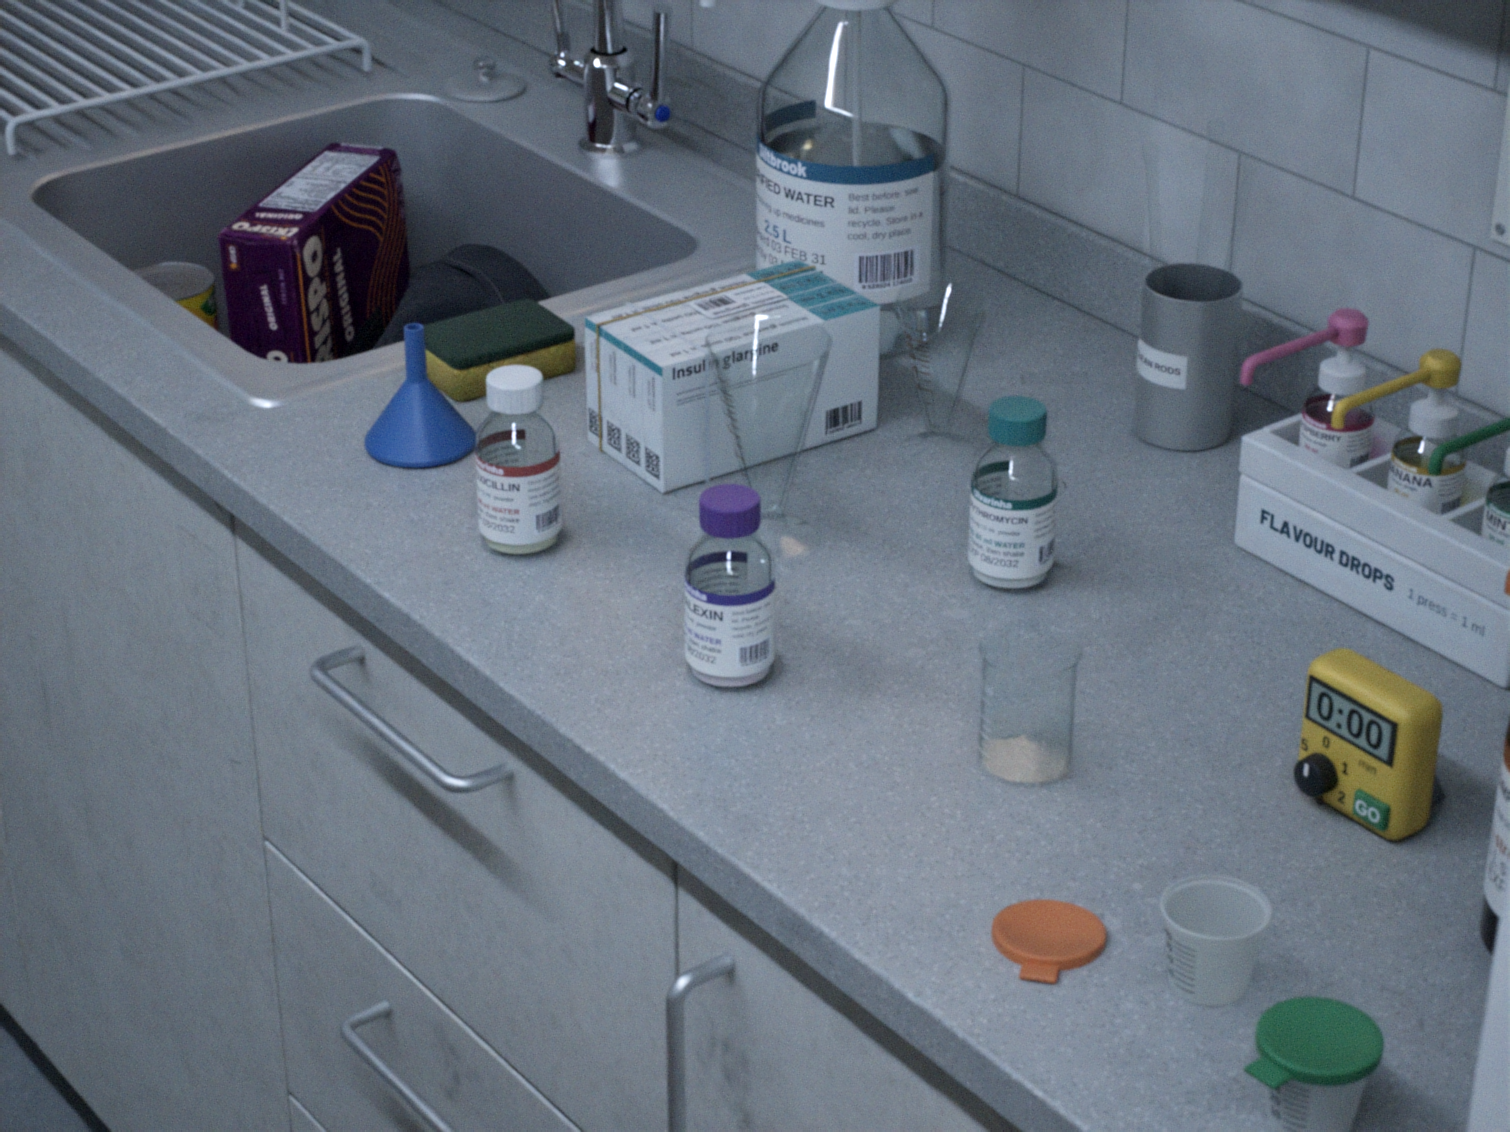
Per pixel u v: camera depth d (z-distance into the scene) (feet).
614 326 6.133
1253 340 6.471
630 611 5.679
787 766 5.199
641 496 6.095
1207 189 6.483
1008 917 4.786
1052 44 6.755
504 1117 6.160
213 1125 7.658
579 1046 5.774
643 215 7.484
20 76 8.379
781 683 5.446
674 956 5.357
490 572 5.813
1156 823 5.043
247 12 8.524
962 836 5.009
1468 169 5.862
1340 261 6.220
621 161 7.738
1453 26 5.786
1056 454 6.267
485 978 6.034
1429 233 5.995
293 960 6.863
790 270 6.391
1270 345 6.433
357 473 6.186
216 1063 7.499
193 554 6.633
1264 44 6.214
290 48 8.589
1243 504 5.847
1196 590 5.753
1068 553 5.884
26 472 7.362
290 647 6.346
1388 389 5.418
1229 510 6.045
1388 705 4.886
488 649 5.553
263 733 6.608
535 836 5.661
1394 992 4.628
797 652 5.544
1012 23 6.846
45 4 8.608
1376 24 5.946
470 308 7.611
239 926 7.082
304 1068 7.009
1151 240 6.679
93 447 6.941
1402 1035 4.533
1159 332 6.177
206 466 6.261
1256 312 6.441
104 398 6.617
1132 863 4.939
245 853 6.911
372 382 6.575
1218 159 6.427
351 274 7.822
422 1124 6.527
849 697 5.403
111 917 7.831
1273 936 4.758
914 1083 4.812
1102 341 6.771
